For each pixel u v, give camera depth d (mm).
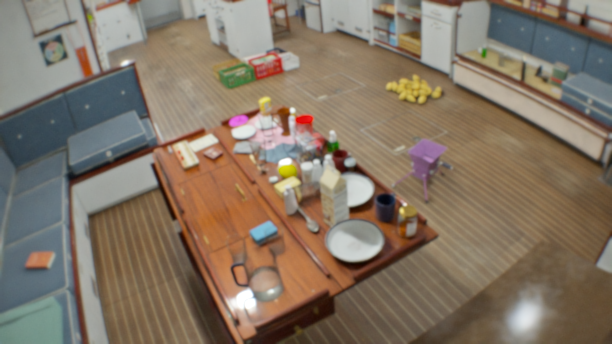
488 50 4098
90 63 3415
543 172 2856
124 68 3009
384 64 4808
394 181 2959
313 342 1969
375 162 3173
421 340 1458
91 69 3405
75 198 2686
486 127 3454
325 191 1498
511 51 3919
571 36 3110
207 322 2116
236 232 1615
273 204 1701
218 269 1462
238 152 2085
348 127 3645
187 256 2323
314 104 4077
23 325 1459
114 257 2573
